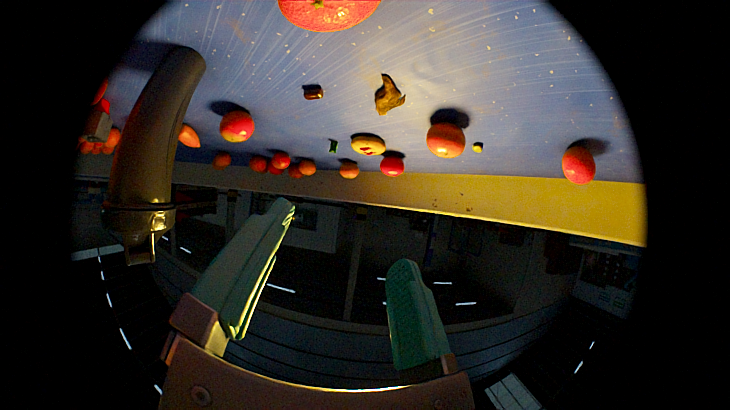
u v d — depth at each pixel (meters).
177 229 10.759
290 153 0.462
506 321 5.257
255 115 0.225
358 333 5.340
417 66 0.108
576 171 0.075
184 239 9.290
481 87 0.102
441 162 0.359
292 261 11.634
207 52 0.057
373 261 11.494
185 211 0.863
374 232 11.388
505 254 7.017
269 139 0.347
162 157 0.070
